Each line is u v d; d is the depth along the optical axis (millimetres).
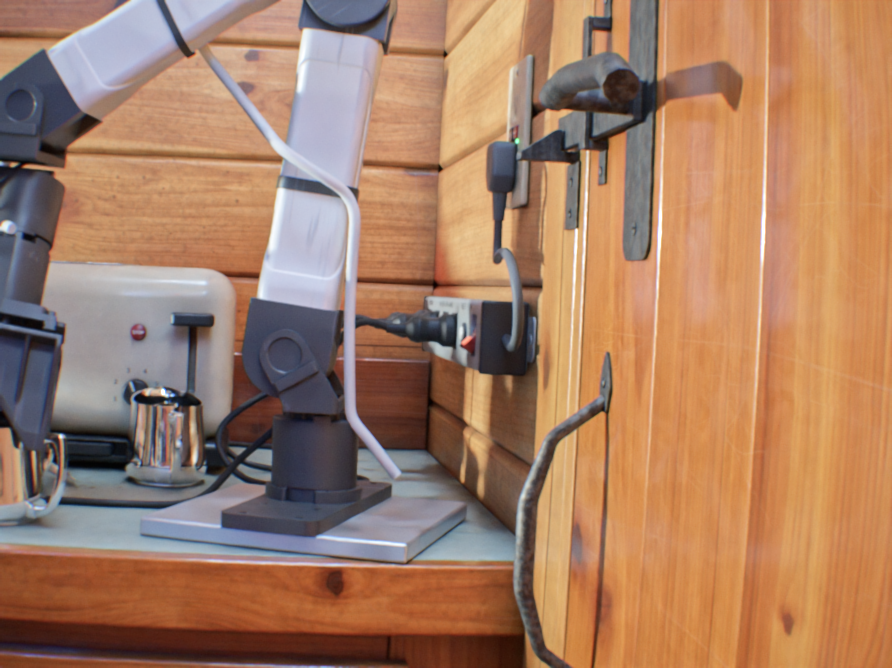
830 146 410
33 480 892
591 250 713
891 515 357
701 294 532
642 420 606
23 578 810
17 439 882
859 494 379
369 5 906
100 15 1421
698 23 544
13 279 910
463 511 1017
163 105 1434
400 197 1476
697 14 545
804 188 430
